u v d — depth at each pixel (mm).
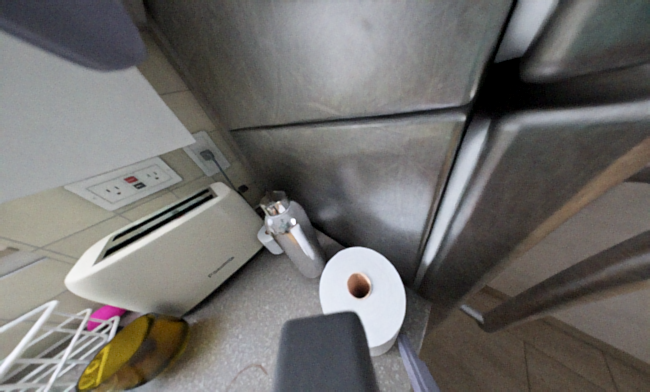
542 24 66
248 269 370
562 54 62
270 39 146
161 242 251
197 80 350
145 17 299
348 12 95
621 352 640
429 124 102
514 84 116
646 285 110
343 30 102
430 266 201
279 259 370
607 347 659
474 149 104
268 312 283
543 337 727
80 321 361
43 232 299
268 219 212
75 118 188
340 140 165
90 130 196
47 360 237
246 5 142
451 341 772
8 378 326
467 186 113
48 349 345
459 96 85
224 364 242
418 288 272
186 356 264
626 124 63
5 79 163
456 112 92
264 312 285
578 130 69
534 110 76
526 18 68
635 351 611
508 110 85
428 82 90
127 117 212
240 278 356
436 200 134
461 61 77
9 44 162
